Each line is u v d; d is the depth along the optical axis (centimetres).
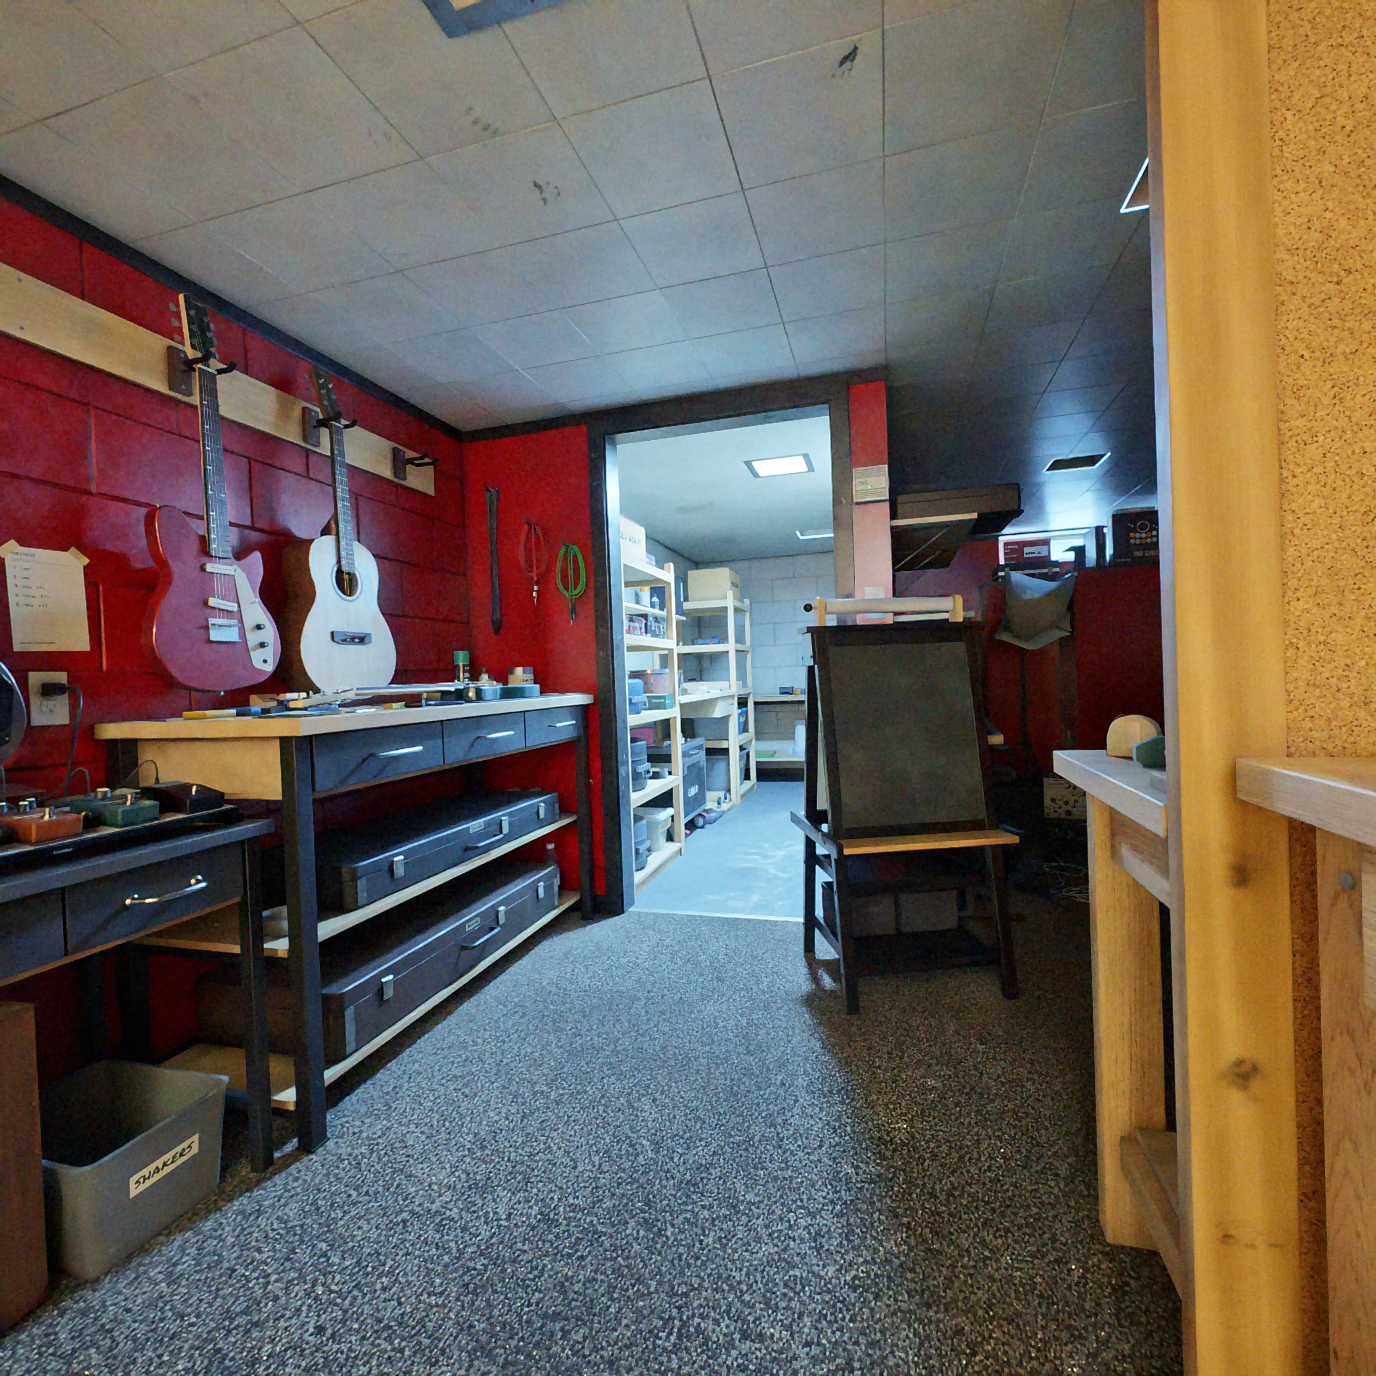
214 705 182.0
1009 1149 134.7
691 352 229.2
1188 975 67.8
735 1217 120.4
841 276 188.4
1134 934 110.1
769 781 607.6
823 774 224.0
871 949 204.2
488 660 292.7
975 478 396.3
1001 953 196.6
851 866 216.0
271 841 197.3
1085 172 152.0
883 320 213.1
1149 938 109.5
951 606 213.9
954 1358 94.4
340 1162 138.2
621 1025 188.7
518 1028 189.2
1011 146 143.5
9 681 129.6
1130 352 241.7
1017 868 319.2
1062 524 537.3
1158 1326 97.8
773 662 634.4
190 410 178.3
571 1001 204.0
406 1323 102.7
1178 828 68.4
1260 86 64.5
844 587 249.9
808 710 217.7
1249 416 65.3
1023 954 224.9
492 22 111.7
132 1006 154.6
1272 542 65.0
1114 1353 94.2
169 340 171.6
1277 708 65.2
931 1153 134.4
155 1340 101.5
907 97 130.2
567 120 132.5
